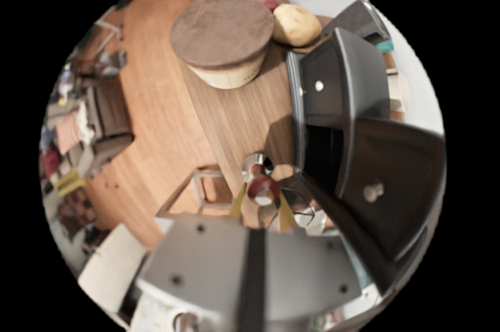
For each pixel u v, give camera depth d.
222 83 0.141
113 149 0.724
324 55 0.086
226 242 0.062
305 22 0.078
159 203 1.357
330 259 0.052
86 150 0.443
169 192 1.282
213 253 0.054
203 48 0.078
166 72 0.816
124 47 0.600
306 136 0.181
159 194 1.301
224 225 0.073
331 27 0.091
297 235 0.071
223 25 0.068
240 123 0.195
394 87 0.078
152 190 1.283
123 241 1.473
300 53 0.132
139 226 1.621
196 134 1.043
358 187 0.085
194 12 0.058
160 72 0.810
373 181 0.066
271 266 0.050
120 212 1.533
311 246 0.063
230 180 0.234
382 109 0.072
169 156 1.119
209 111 0.188
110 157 0.827
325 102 0.118
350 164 0.095
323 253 0.057
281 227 0.112
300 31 0.092
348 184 0.100
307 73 0.134
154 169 1.175
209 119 0.193
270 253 0.058
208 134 0.202
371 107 0.073
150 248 1.931
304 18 0.074
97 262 0.646
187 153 1.108
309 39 0.105
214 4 0.055
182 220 0.068
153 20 0.520
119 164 1.158
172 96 0.908
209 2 0.053
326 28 0.102
